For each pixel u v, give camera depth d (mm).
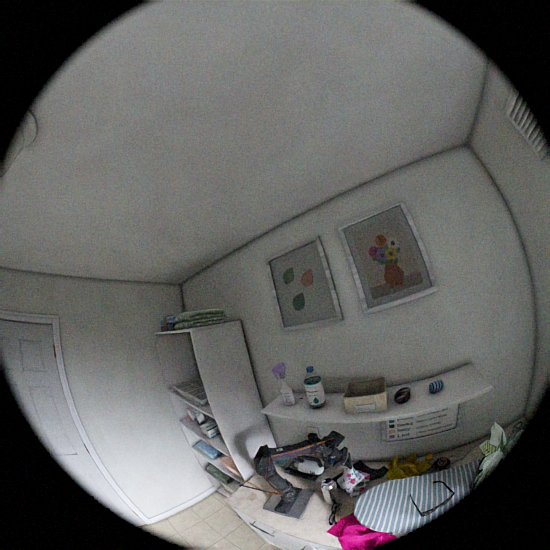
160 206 549
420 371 484
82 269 684
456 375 348
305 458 541
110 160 274
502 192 277
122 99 151
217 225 811
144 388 898
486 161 300
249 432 718
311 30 120
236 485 604
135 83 136
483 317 350
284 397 684
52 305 481
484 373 282
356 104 318
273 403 717
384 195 658
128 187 396
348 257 721
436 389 344
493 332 302
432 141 420
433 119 313
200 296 1371
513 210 240
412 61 137
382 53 146
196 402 777
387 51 136
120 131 221
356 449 534
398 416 345
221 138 378
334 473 453
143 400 835
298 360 820
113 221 496
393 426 469
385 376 570
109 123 182
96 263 705
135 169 351
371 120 371
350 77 236
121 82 113
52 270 498
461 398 232
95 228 470
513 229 260
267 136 410
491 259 348
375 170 624
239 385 841
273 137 418
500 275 313
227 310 1155
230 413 704
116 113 172
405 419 449
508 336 239
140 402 805
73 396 366
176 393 937
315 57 188
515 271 255
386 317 617
